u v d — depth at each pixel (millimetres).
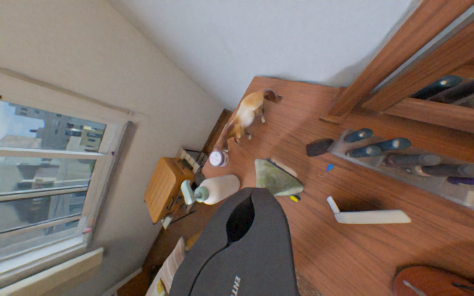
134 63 583
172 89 804
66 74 441
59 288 730
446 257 143
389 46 95
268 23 211
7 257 627
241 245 60
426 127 171
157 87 726
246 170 340
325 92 258
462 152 149
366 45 164
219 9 234
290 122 292
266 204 89
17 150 454
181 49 495
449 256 141
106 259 1159
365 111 215
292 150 280
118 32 486
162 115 849
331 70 232
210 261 55
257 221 73
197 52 452
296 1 161
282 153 292
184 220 1546
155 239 1736
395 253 168
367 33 151
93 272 900
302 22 181
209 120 1273
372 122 207
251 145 344
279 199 278
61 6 358
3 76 344
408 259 160
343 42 177
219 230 73
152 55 621
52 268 708
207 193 218
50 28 365
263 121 321
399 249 167
